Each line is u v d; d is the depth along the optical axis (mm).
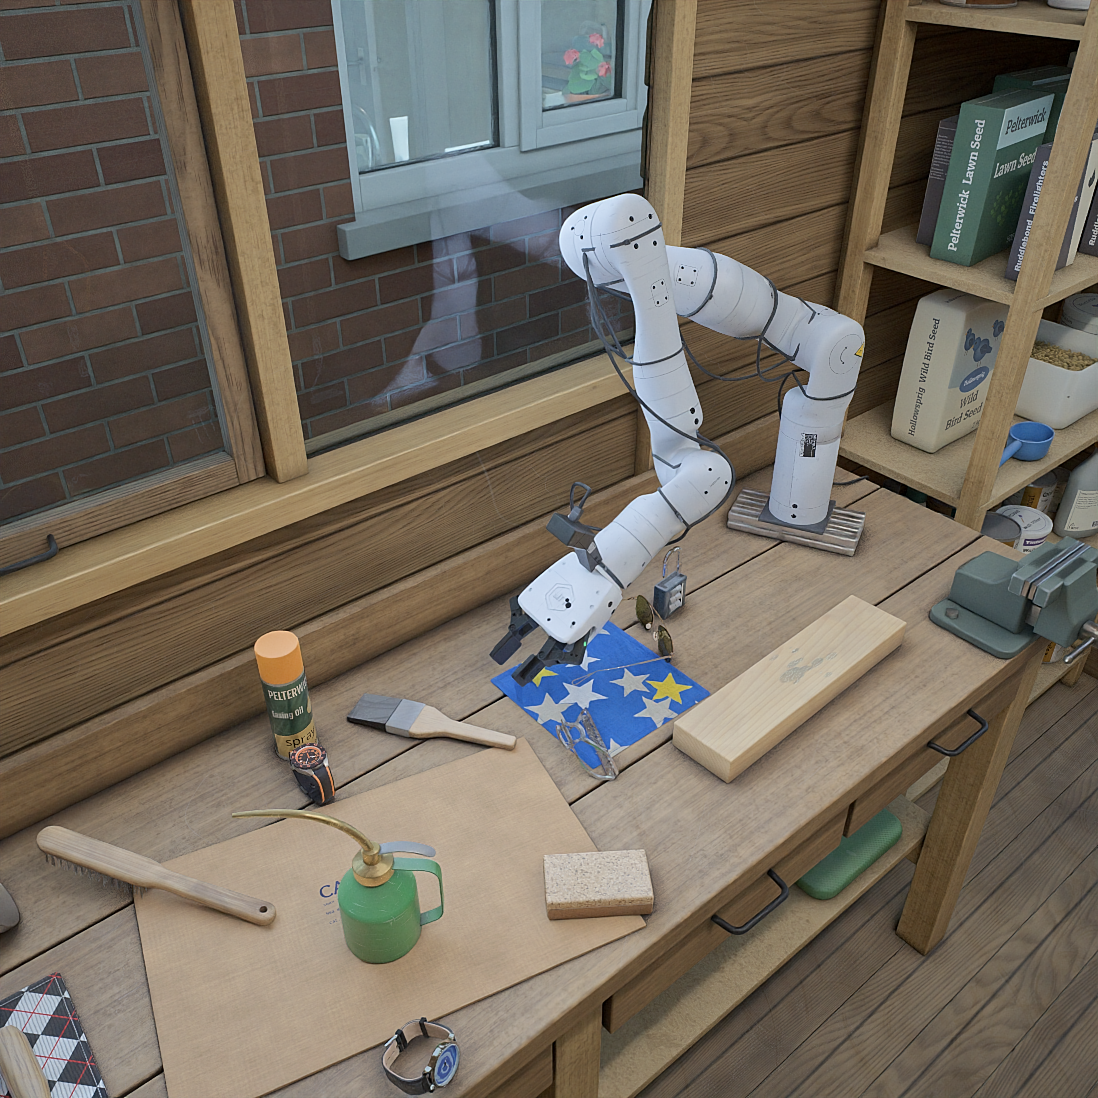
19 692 1139
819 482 1558
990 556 1463
